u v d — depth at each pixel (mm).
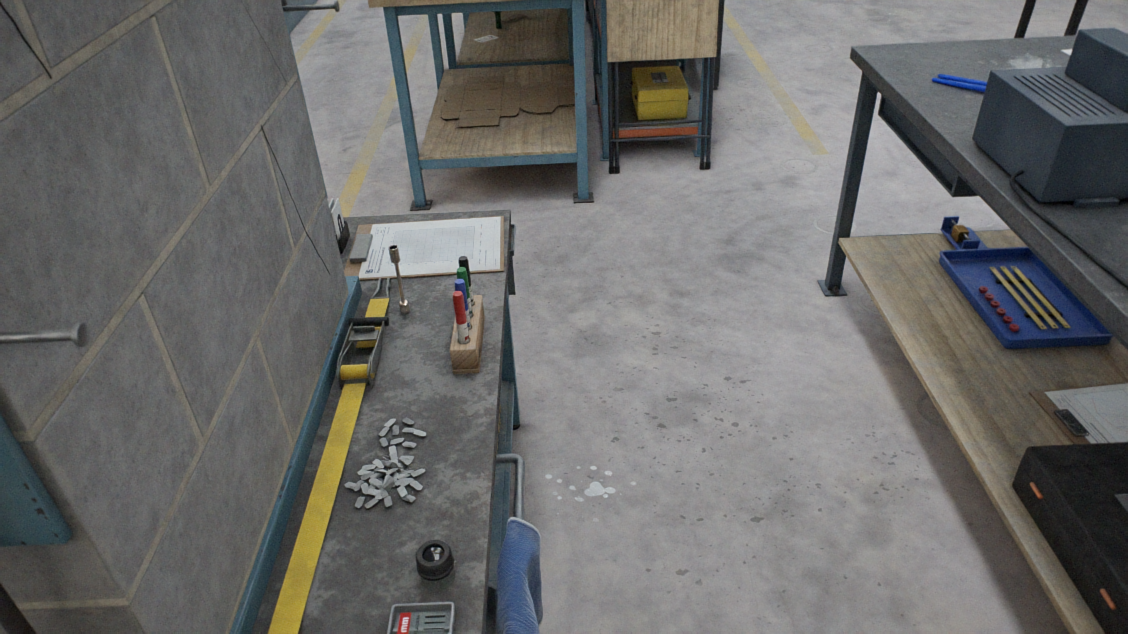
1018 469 1604
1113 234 1343
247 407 990
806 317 2474
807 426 2088
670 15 3040
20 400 582
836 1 5313
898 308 2152
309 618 971
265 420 1046
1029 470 1565
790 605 1663
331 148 3685
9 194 581
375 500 1113
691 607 1669
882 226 2904
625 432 2098
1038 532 1542
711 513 1868
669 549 1790
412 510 1102
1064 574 1464
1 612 646
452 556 1001
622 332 2451
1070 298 2132
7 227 577
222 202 944
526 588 1101
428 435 1221
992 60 2052
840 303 2527
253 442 1003
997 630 1598
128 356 728
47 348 615
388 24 2759
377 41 5012
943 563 1731
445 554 983
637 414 2152
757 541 1798
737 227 2942
